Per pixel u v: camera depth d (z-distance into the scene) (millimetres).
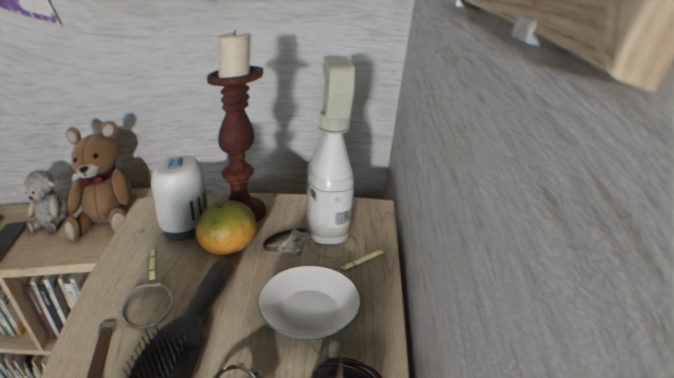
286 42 662
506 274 251
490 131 269
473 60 292
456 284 359
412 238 578
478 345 299
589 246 158
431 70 460
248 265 540
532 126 202
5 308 865
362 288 534
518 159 226
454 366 356
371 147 882
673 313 108
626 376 134
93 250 754
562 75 158
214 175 918
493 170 269
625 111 118
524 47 194
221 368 444
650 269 119
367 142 872
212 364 446
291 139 859
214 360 449
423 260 500
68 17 586
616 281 140
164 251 546
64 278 822
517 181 230
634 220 125
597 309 154
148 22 595
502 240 257
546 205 195
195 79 706
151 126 782
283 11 605
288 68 714
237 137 485
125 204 772
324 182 500
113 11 580
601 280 151
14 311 905
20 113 701
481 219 297
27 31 601
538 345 207
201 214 514
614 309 142
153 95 718
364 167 924
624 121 120
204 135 827
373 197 991
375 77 741
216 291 487
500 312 260
